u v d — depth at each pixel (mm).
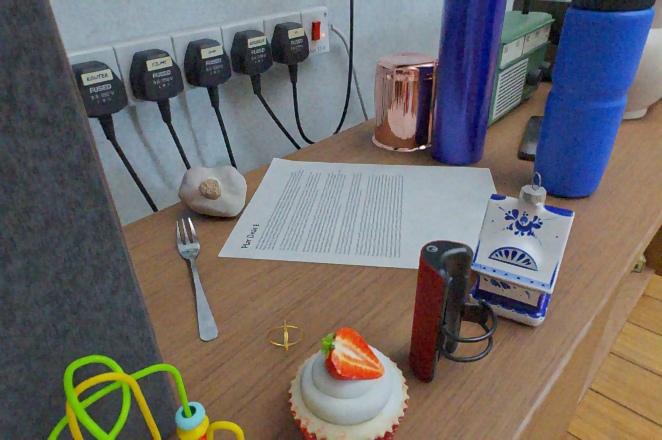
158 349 268
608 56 439
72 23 463
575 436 886
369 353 260
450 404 306
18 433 204
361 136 699
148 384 256
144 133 554
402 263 433
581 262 427
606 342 870
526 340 350
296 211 518
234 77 584
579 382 450
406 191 549
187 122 591
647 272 1035
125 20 497
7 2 156
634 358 1035
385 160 625
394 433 271
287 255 449
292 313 382
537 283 334
